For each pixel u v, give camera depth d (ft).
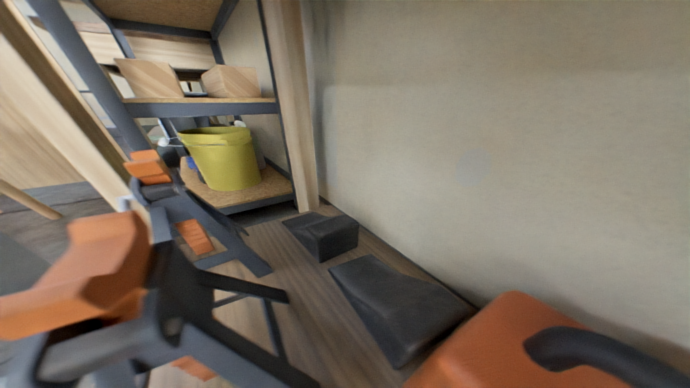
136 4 2.377
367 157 1.394
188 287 0.486
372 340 0.948
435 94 0.865
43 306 0.248
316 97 1.639
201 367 0.605
